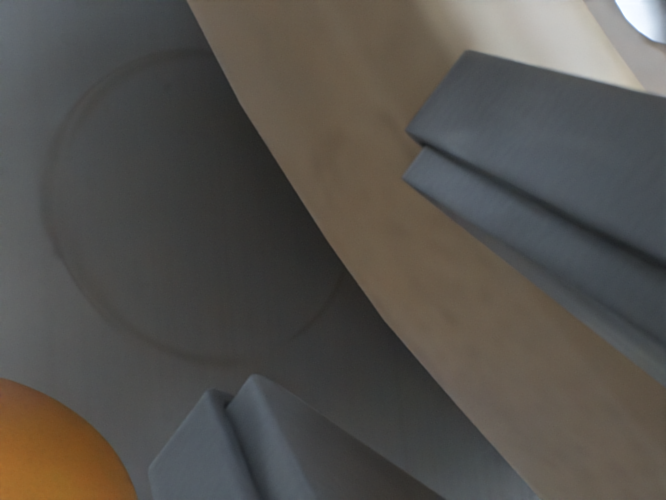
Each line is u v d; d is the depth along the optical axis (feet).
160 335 0.646
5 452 0.446
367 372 0.690
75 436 0.477
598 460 0.308
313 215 0.341
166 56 0.686
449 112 0.190
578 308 0.180
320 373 0.678
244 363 0.661
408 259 0.312
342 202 0.322
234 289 0.669
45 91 0.652
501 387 0.318
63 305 0.629
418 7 0.257
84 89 0.662
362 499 0.180
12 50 0.650
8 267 0.622
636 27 0.836
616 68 0.259
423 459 0.691
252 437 0.188
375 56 0.275
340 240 0.334
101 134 0.659
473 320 0.305
